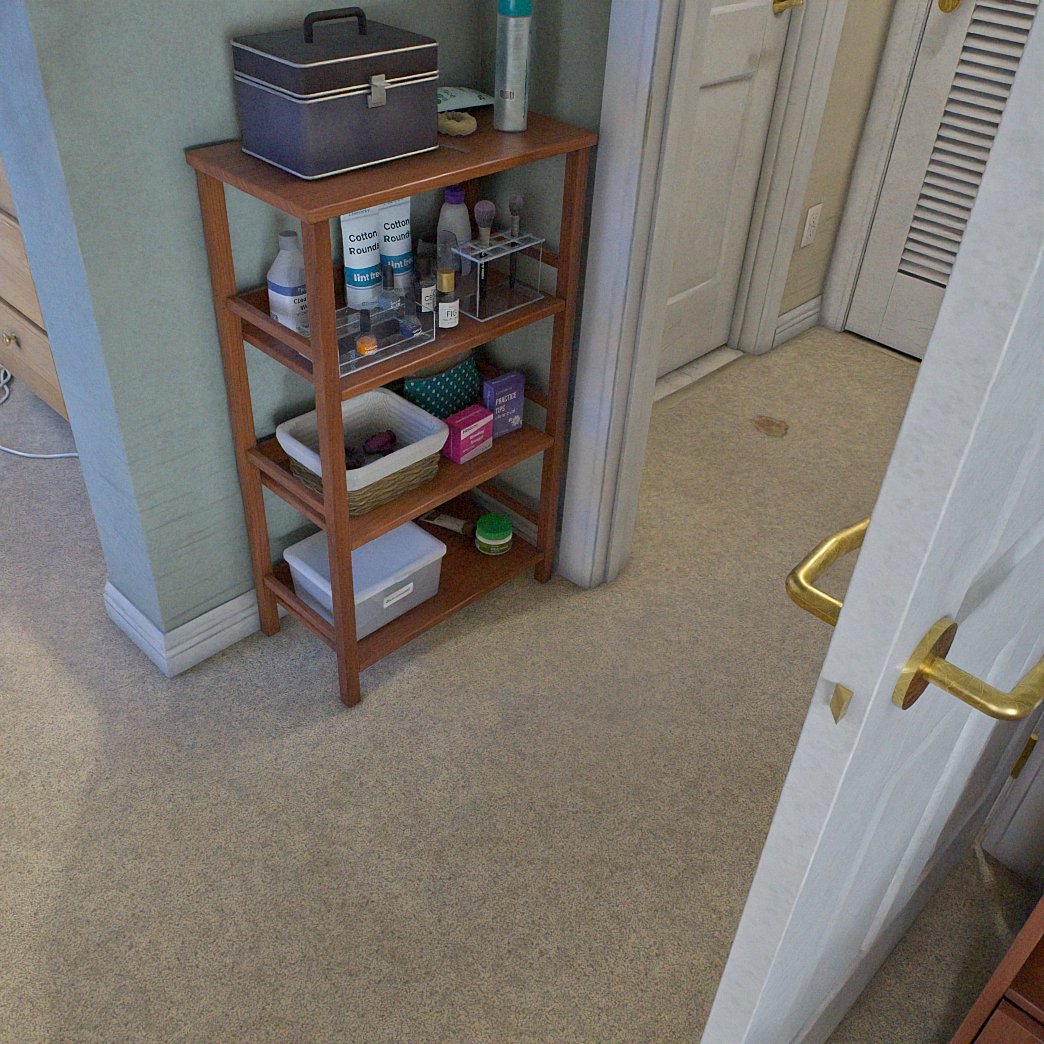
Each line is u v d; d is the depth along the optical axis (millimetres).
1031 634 982
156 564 1749
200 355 1619
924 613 581
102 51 1300
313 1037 1372
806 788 659
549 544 2087
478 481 1808
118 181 1393
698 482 2482
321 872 1572
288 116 1314
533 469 2116
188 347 1596
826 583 2199
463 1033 1387
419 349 1581
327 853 1600
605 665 1964
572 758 1778
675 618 2083
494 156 1474
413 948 1481
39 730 1764
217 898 1528
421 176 1389
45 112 1292
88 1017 1377
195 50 1387
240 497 1819
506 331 1673
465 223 1755
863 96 2799
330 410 1464
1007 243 432
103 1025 1370
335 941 1483
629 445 1954
